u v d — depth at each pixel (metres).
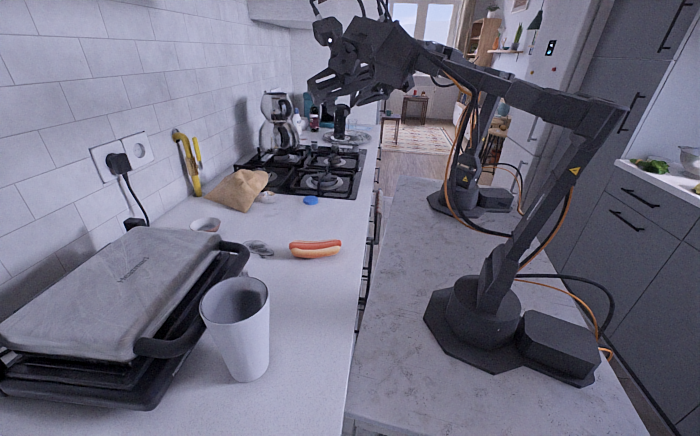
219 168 1.148
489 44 5.142
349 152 1.379
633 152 1.498
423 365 0.520
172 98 0.860
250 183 0.967
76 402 0.388
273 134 1.193
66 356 0.391
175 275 0.471
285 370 0.462
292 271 0.667
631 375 1.415
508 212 1.035
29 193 0.528
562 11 1.982
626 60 1.541
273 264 0.686
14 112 0.496
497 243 0.866
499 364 0.518
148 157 0.785
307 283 0.635
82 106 0.606
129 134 0.725
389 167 3.863
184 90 0.907
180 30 0.866
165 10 0.802
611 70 1.638
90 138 0.629
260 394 0.429
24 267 0.531
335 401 0.425
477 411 0.456
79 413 0.399
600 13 1.730
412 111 6.490
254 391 0.433
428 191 1.173
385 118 4.615
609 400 0.479
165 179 0.862
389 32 0.411
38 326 0.378
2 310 0.504
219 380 0.445
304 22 1.347
